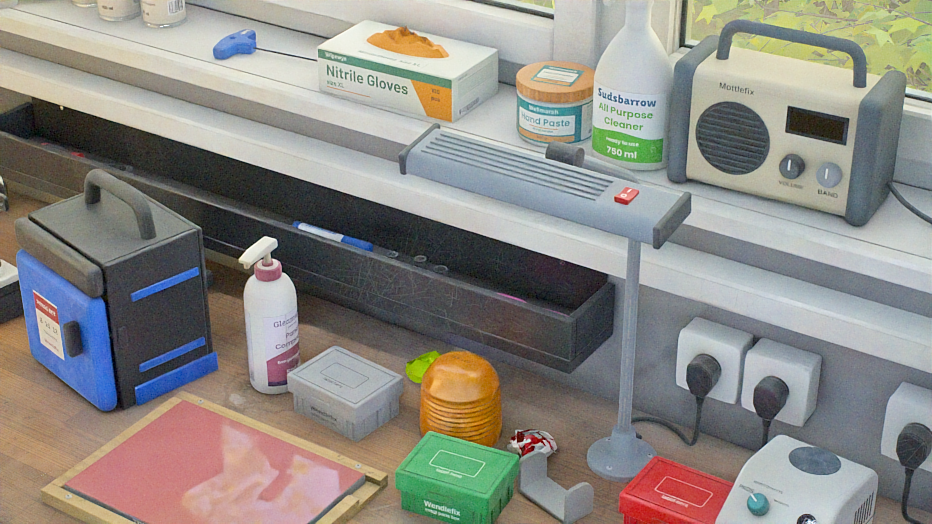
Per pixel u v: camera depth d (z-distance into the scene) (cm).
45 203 269.5
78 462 206.5
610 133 201.1
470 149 170.0
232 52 235.6
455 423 205.6
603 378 217.5
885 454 191.6
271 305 212.5
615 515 196.4
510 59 221.8
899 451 187.2
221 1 250.9
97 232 213.3
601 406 216.7
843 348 194.1
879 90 183.2
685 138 195.2
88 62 249.8
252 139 228.8
